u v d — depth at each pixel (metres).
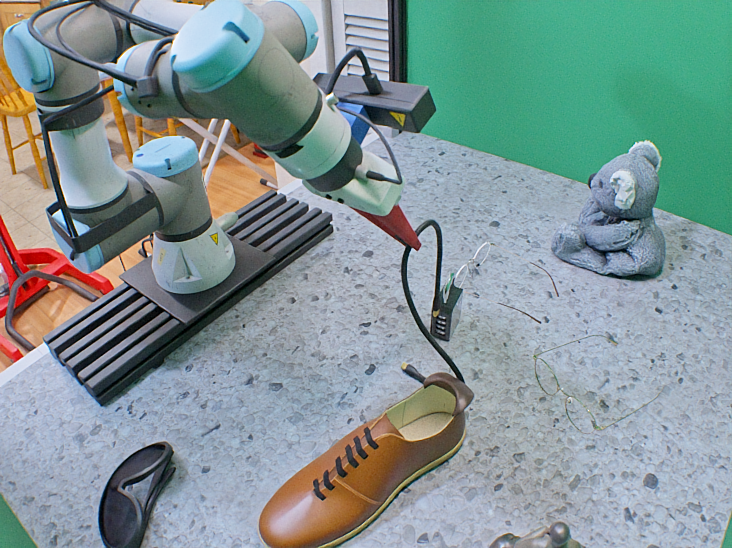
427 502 0.582
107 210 0.622
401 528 0.560
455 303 0.740
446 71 1.145
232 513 0.580
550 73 1.001
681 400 0.661
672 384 0.682
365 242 0.956
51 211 0.648
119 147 3.053
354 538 0.554
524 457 0.618
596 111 0.983
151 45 0.389
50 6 0.441
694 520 0.534
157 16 0.508
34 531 0.557
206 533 0.562
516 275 0.870
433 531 0.556
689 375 0.691
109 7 0.493
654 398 0.667
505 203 1.034
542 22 0.954
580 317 0.790
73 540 0.551
